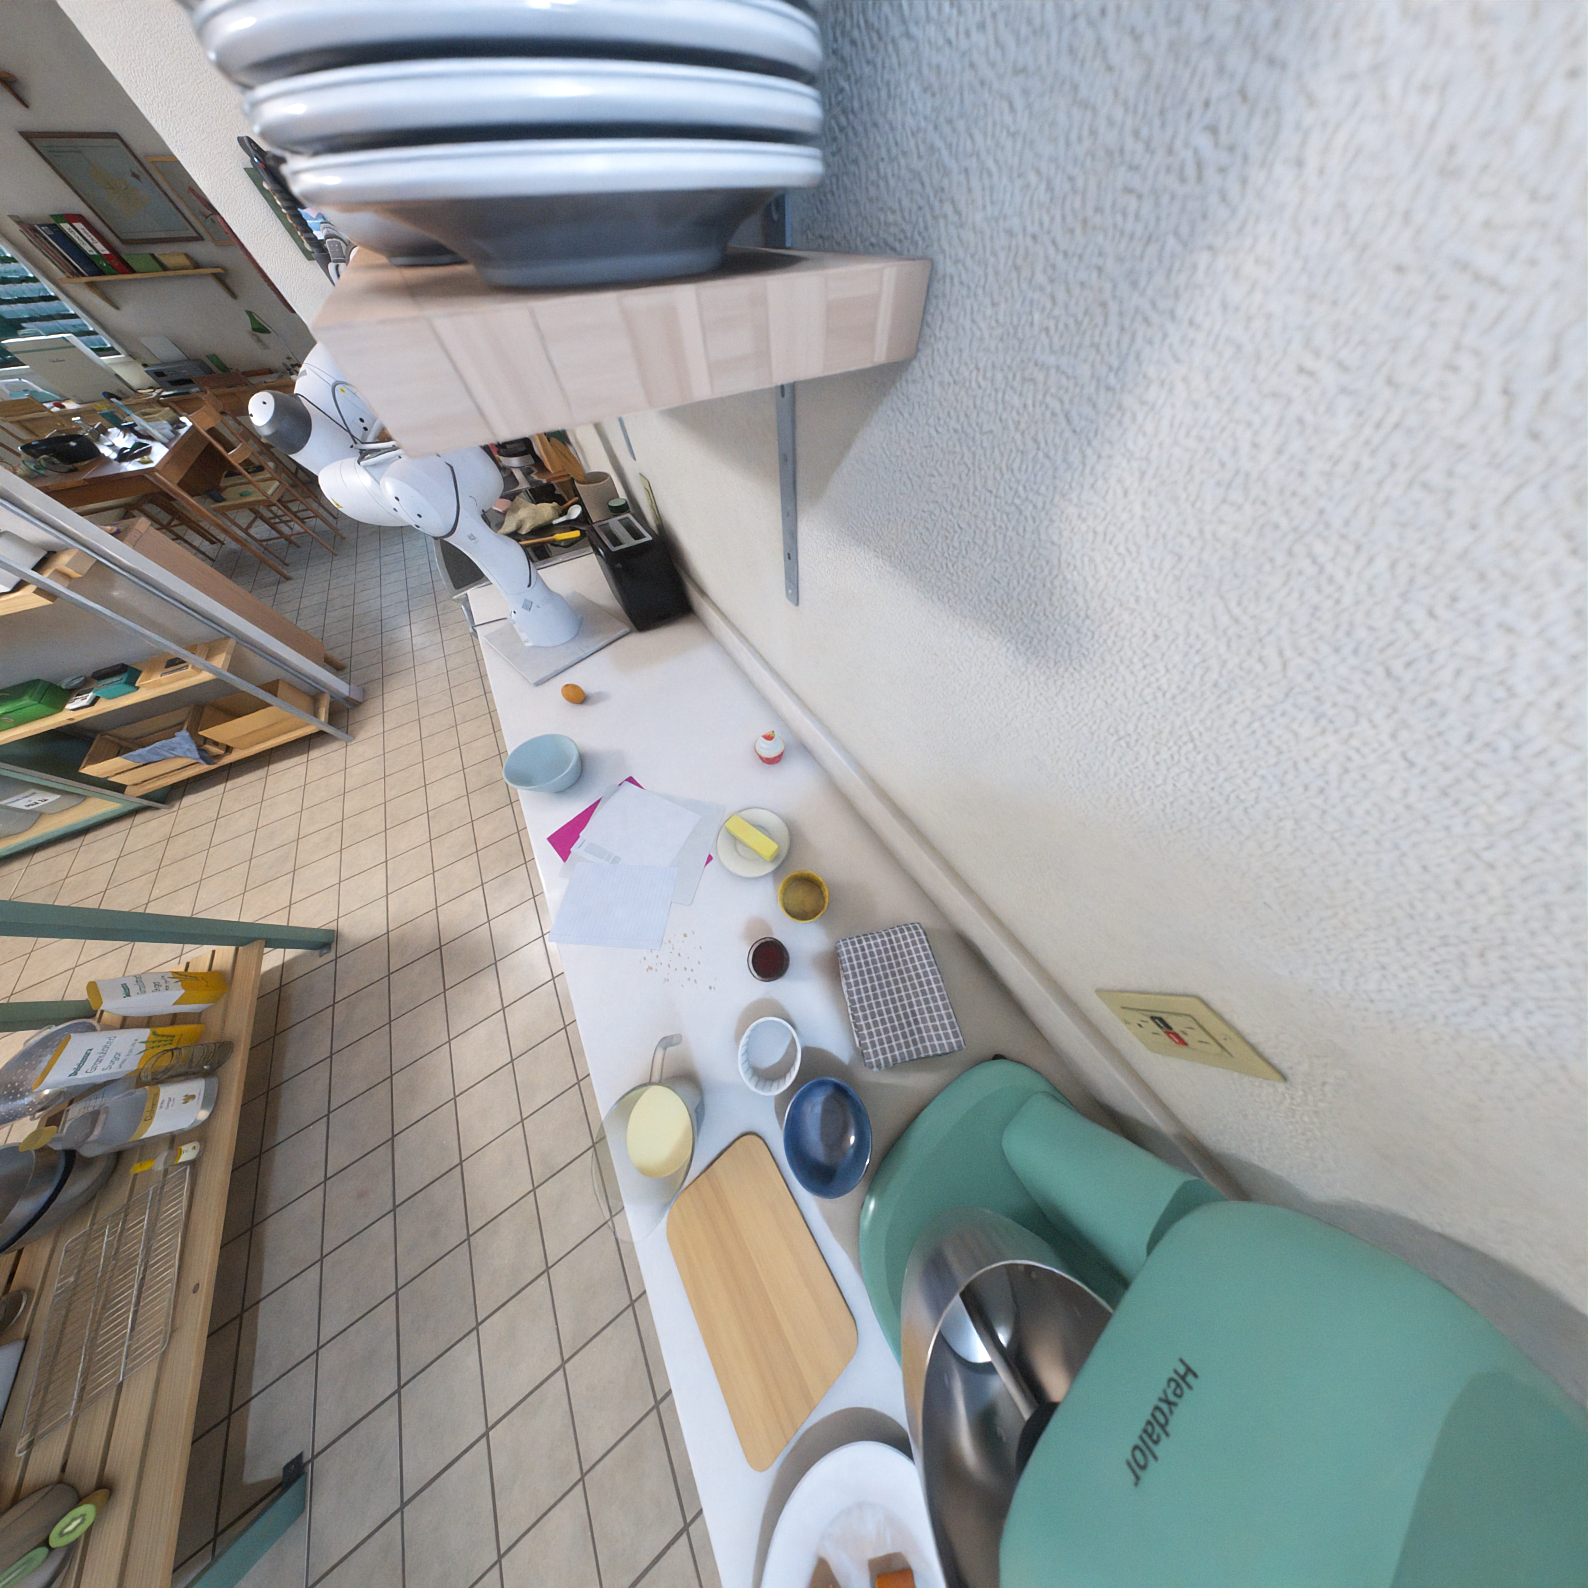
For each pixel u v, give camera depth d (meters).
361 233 0.252
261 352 3.593
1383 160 0.102
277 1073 1.225
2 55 2.425
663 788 0.721
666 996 0.530
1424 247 0.103
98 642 1.522
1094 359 0.167
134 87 0.935
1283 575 0.152
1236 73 0.113
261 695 1.673
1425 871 0.158
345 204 0.134
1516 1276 0.200
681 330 0.168
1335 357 0.121
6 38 2.402
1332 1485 0.143
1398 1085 0.203
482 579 1.136
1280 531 0.147
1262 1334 0.181
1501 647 0.121
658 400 0.181
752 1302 0.375
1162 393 0.155
